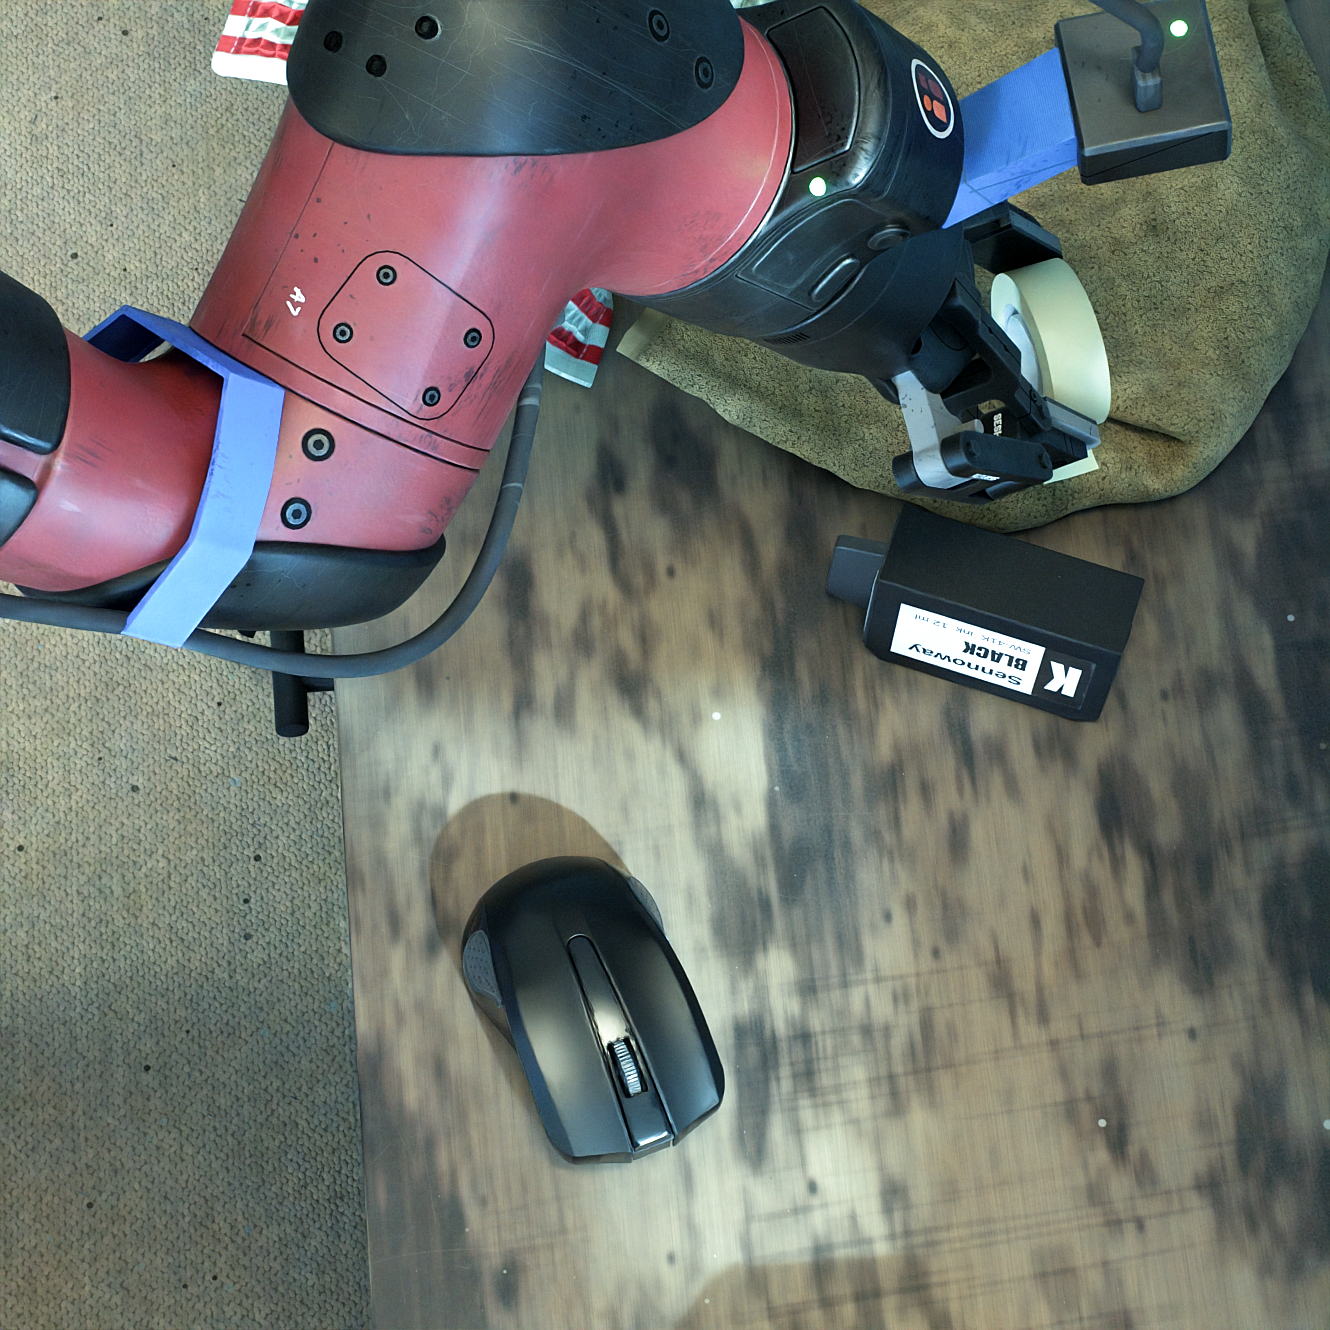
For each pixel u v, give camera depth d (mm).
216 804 2077
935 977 1263
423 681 1299
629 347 1348
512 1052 1245
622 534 1326
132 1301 1959
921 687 1307
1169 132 1061
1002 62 1379
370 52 964
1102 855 1284
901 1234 1225
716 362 1347
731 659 1308
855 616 1317
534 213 976
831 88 1041
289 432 973
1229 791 1296
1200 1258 1226
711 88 1004
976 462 1147
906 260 1106
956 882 1277
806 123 1044
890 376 1149
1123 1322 1216
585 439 1341
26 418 928
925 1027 1255
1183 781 1297
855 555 1276
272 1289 1965
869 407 1339
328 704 2105
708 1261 1218
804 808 1286
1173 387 1324
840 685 1306
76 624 958
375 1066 1240
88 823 2069
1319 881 1284
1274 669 1316
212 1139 1997
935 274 1119
